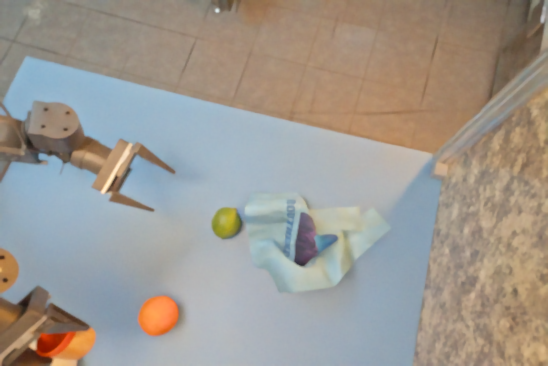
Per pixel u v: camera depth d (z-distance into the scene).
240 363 0.732
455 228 0.682
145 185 0.839
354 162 0.840
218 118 0.880
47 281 0.787
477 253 0.576
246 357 0.735
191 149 0.860
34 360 0.545
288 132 0.865
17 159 0.614
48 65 0.931
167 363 0.737
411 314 0.748
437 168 0.802
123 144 0.640
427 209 0.805
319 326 0.746
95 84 0.914
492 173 0.596
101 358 0.743
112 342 0.751
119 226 0.815
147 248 0.800
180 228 0.810
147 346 0.746
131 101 0.899
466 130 0.675
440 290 0.678
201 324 0.754
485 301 0.519
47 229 0.818
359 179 0.828
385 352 0.730
